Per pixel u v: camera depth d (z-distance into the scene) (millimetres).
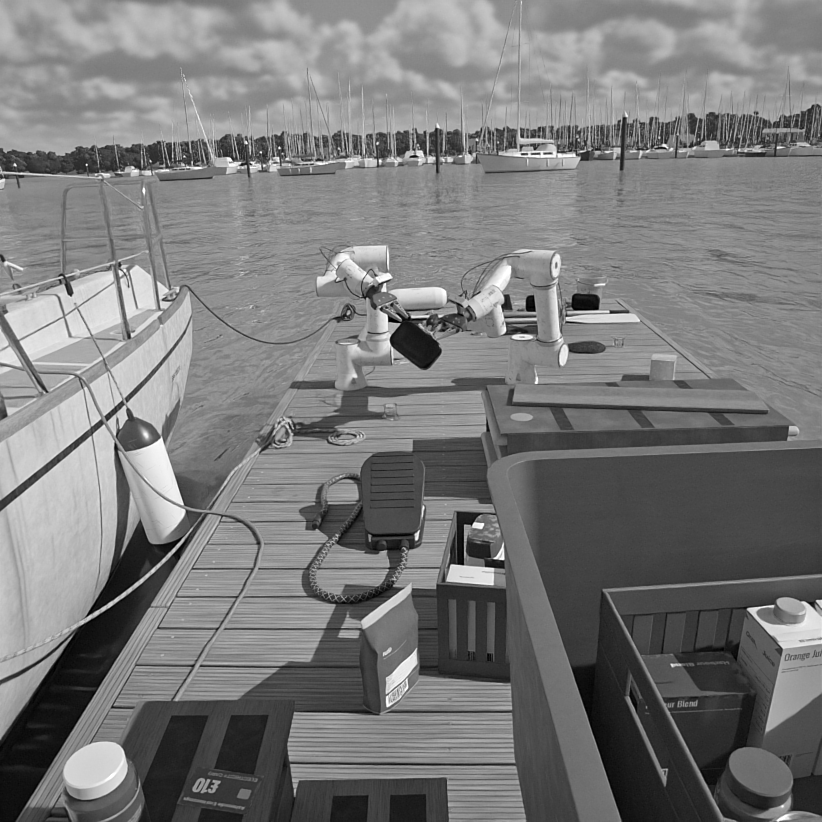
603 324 4187
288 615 1612
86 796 634
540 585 524
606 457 742
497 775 1168
